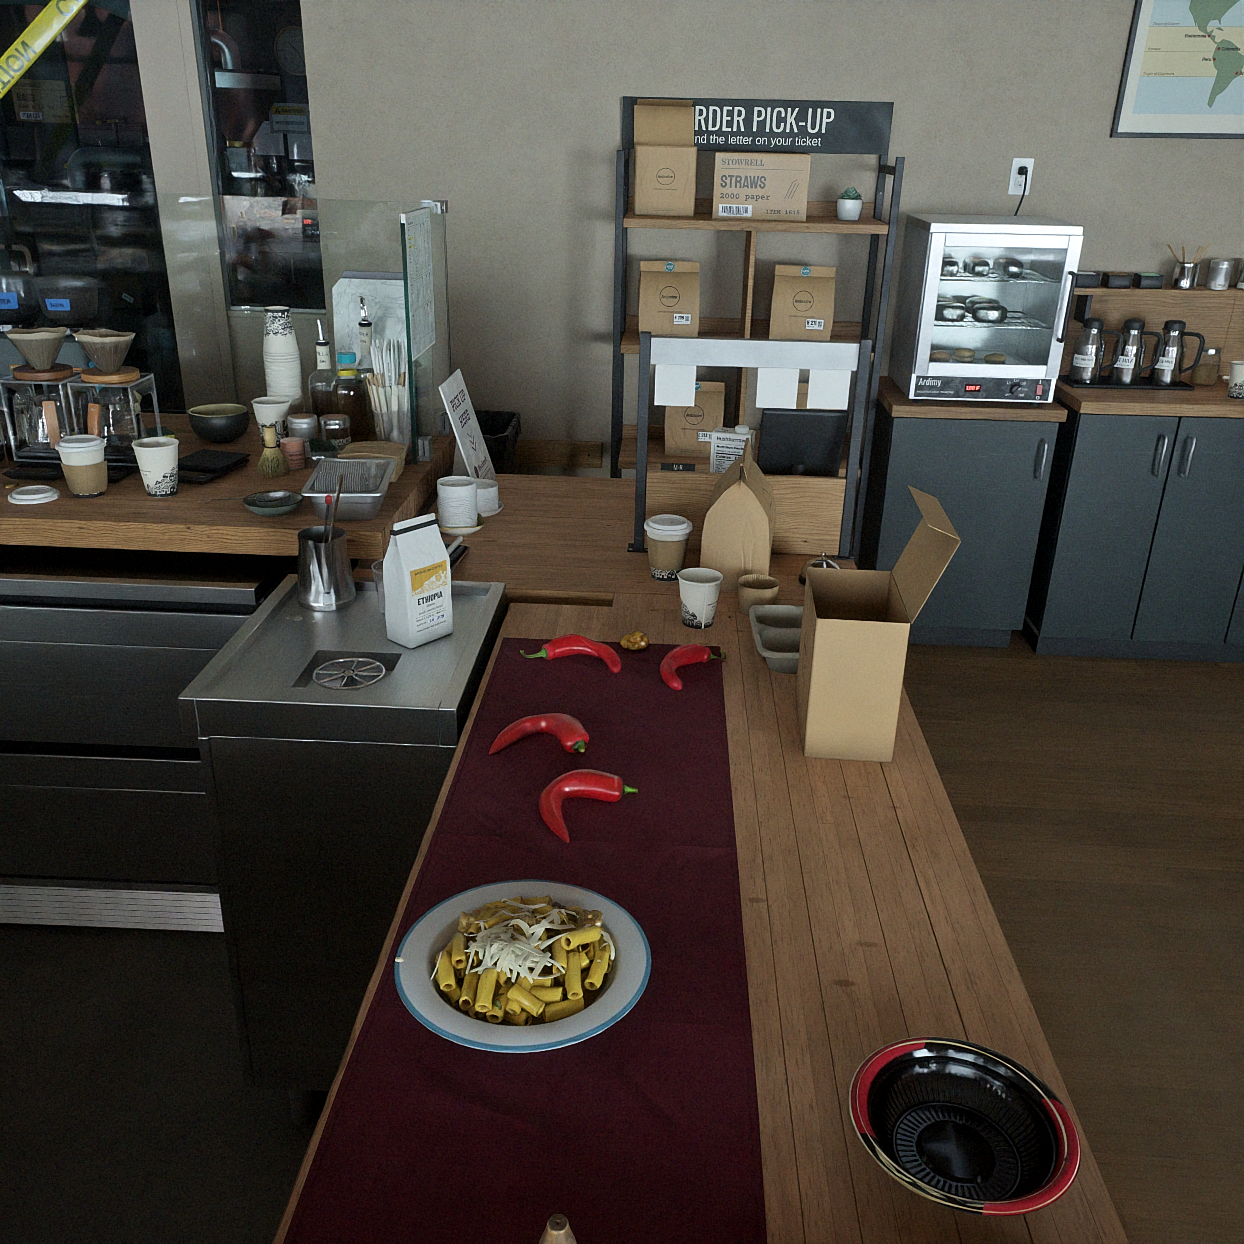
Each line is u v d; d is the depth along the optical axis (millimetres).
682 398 2305
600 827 1450
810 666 1587
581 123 3913
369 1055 1089
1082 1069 2274
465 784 1538
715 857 1396
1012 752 3433
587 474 4396
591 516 2623
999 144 3879
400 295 2899
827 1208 949
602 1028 1077
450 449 2910
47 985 2425
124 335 2527
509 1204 943
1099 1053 2315
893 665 1561
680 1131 1015
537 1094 1049
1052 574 3910
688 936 1259
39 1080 2189
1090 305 3942
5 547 2370
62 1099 2148
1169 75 3763
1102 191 3922
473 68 3863
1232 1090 2238
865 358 2240
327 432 2705
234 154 5504
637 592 2197
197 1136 2075
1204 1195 2016
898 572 1683
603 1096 1049
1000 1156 1000
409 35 3835
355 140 3969
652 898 1319
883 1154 946
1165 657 4073
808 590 1679
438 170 3994
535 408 4305
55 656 2269
